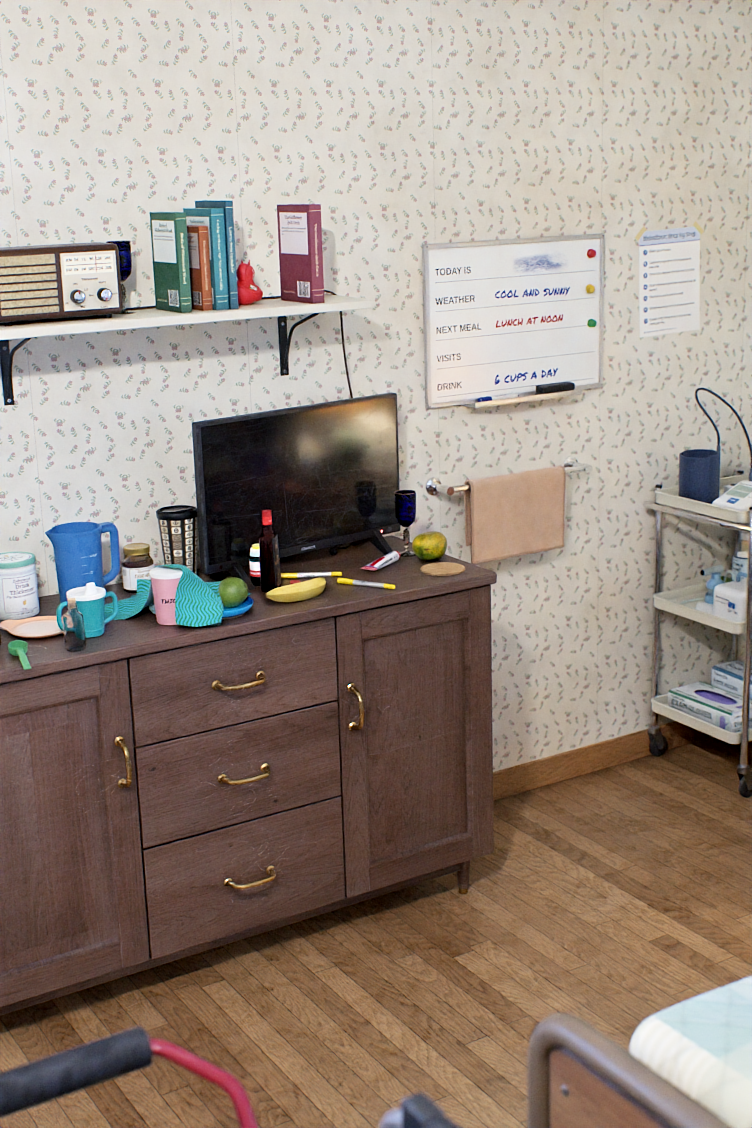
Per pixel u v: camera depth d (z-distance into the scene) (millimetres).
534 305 3814
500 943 3337
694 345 4141
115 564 3235
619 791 4120
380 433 3497
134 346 3282
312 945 3353
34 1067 1569
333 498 3442
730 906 3470
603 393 4005
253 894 3188
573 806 4034
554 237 3798
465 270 3683
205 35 3221
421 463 3744
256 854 3171
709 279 4120
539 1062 1679
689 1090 1632
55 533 3177
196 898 3115
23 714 2837
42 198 3109
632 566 4189
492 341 3769
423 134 3553
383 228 3549
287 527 3373
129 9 3124
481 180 3665
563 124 3758
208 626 3008
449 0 3516
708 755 4350
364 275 3548
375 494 3521
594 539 4095
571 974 3201
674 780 4182
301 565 3450
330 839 3264
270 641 3081
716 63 3976
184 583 3009
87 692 2889
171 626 3016
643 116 3885
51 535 3113
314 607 3116
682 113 3951
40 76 3056
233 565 3291
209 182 3295
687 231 4042
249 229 3368
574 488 4020
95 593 2941
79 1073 1580
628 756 4317
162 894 3070
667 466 4180
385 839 3346
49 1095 1566
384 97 3479
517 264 3760
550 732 4155
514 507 3825
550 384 3859
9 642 2944
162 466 3376
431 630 3300
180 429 3380
